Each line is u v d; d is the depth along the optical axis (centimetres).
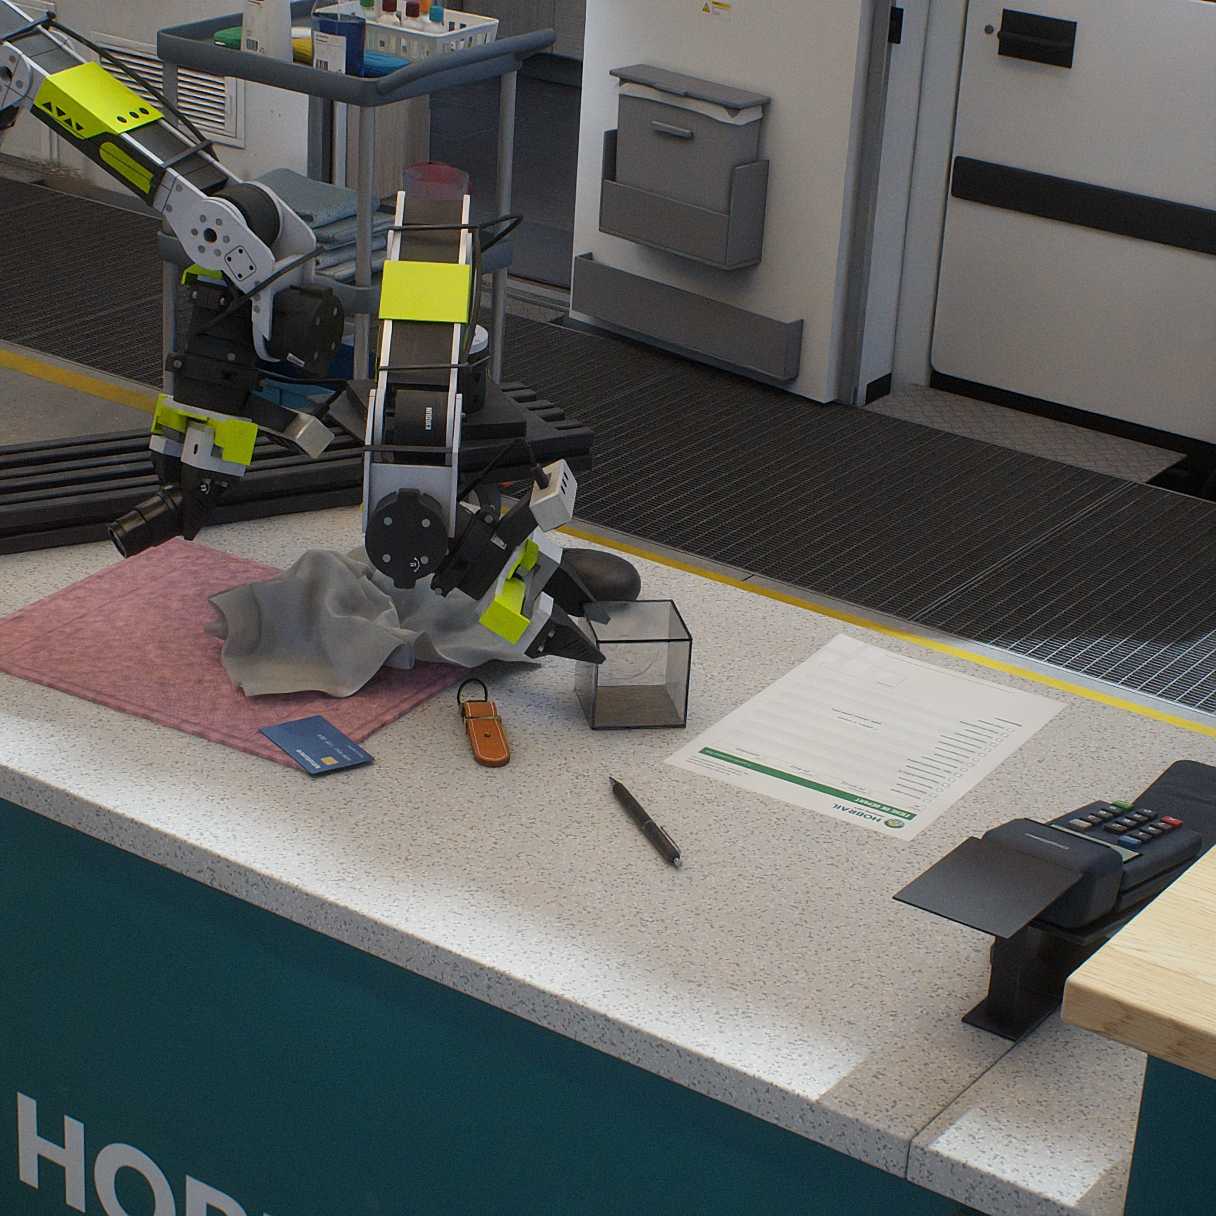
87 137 221.9
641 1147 188.8
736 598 249.7
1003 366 585.4
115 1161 221.0
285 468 261.1
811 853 207.2
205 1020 210.1
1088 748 226.0
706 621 244.7
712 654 238.5
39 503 249.9
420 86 451.7
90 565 248.3
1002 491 540.0
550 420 279.0
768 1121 181.8
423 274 230.7
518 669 233.6
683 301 589.2
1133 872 188.8
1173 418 566.9
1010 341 582.7
